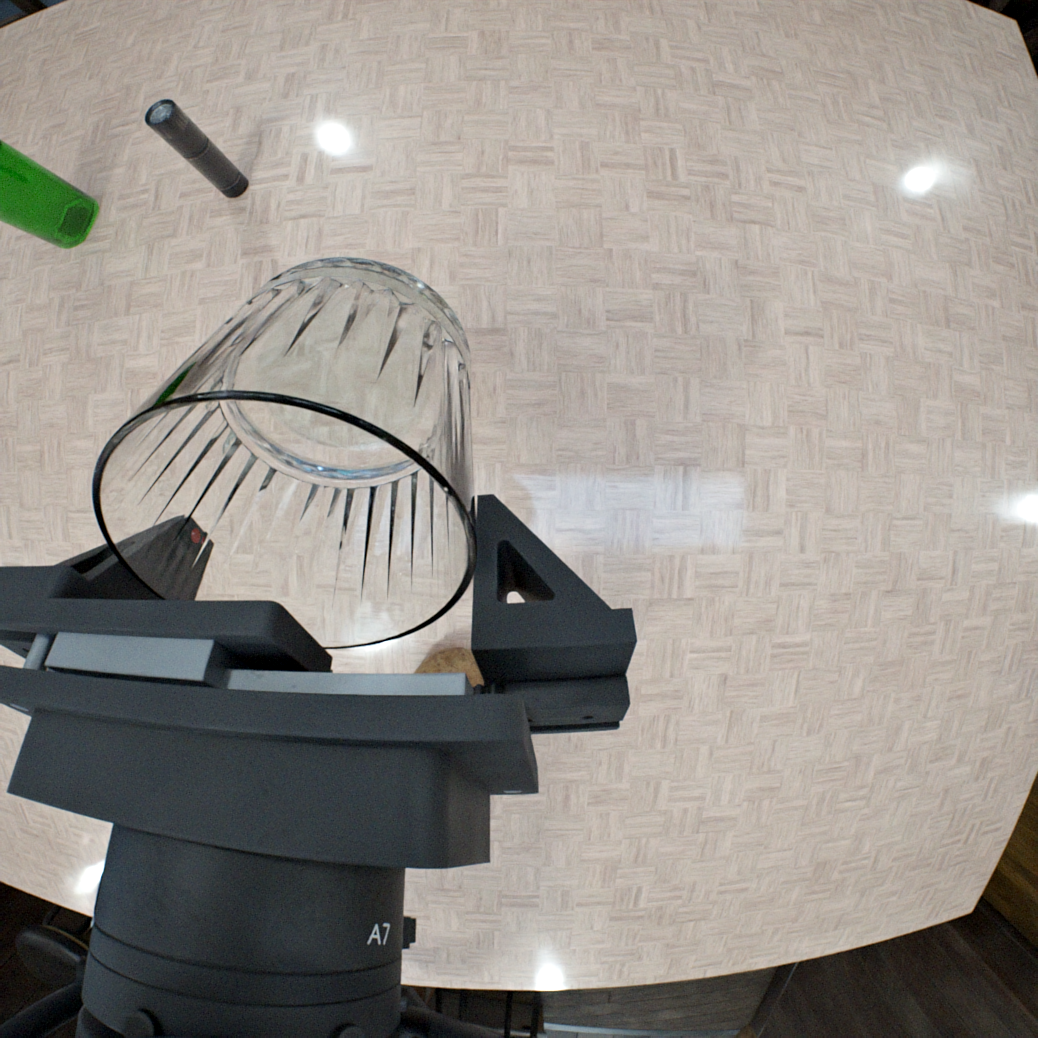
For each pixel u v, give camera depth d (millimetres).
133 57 336
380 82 342
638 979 427
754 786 398
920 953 766
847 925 419
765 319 359
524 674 111
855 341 358
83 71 336
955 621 380
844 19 320
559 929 418
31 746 67
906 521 372
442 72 340
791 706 389
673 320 361
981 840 407
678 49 333
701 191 349
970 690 387
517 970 426
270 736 67
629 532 377
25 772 63
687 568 379
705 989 1352
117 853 60
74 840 424
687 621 383
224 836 58
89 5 325
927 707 389
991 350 354
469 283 361
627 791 399
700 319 360
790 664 386
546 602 105
